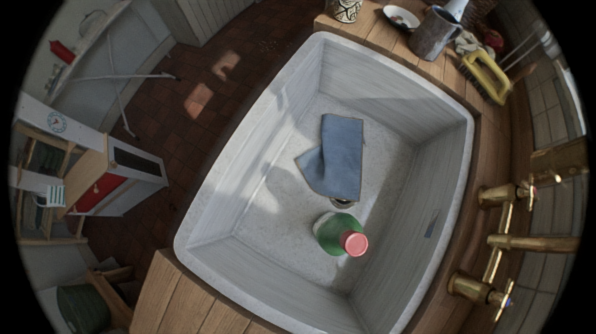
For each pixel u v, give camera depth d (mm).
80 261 861
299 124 549
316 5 1601
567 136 112
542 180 55
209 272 261
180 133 1284
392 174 512
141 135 1296
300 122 550
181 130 1289
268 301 263
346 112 555
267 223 490
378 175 513
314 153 515
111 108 1220
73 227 942
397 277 318
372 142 534
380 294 333
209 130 1280
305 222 490
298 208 498
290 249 475
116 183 787
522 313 106
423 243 302
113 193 891
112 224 1132
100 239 1099
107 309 587
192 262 264
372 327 280
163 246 1104
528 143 222
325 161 489
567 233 84
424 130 447
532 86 217
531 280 124
